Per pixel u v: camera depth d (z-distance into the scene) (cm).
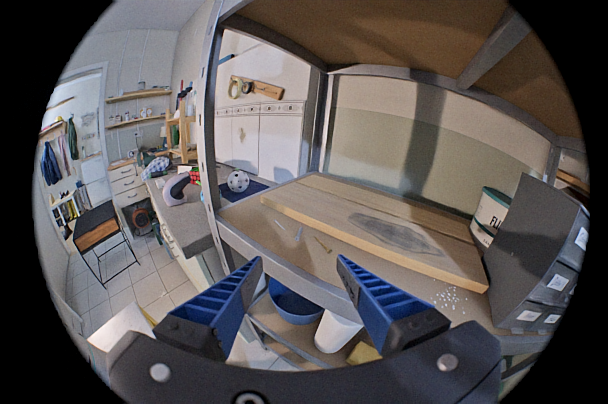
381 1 10.2
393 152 44.7
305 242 24.0
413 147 40.9
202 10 62.2
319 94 45.9
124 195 96.2
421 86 33.1
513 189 24.8
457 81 23.9
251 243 22.4
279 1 12.6
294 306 49.4
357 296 8.2
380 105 41.7
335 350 33.1
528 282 5.6
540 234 6.0
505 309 7.4
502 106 19.0
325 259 21.2
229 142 72.9
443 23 9.4
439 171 38.7
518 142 20.2
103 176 136.1
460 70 19.6
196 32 74.0
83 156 89.9
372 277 9.2
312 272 18.9
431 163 39.4
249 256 23.5
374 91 40.9
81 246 34.7
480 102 24.7
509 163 24.1
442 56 18.3
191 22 74.4
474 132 29.0
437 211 37.9
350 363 30.7
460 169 34.8
